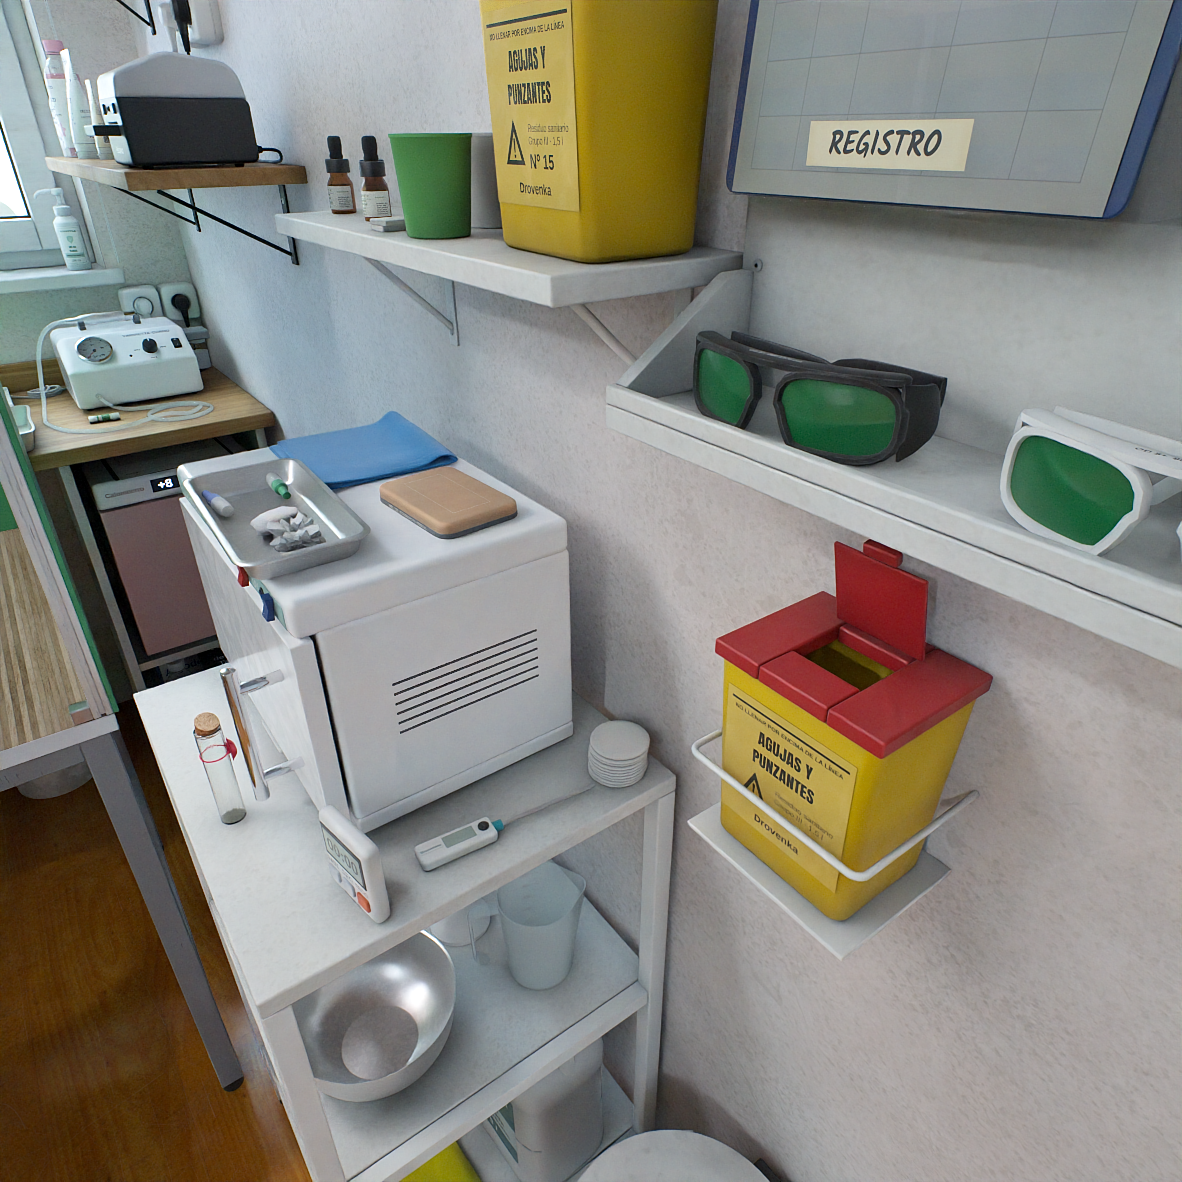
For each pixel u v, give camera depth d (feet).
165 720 2.824
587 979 3.106
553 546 2.309
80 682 2.950
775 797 1.704
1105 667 1.414
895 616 1.583
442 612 2.169
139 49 5.424
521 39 1.557
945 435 1.488
